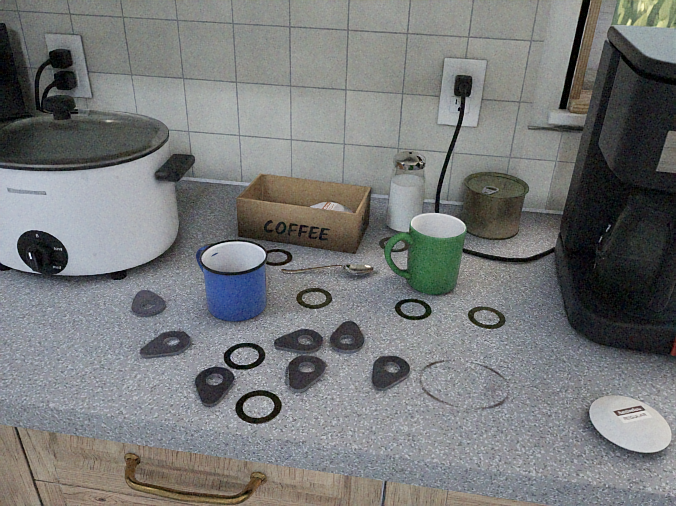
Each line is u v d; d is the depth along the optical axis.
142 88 1.114
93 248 0.836
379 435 0.632
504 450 0.619
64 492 0.795
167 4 1.031
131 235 0.852
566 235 0.890
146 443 0.658
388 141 1.091
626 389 0.704
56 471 0.776
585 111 1.001
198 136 1.145
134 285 0.864
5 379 0.689
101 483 0.773
